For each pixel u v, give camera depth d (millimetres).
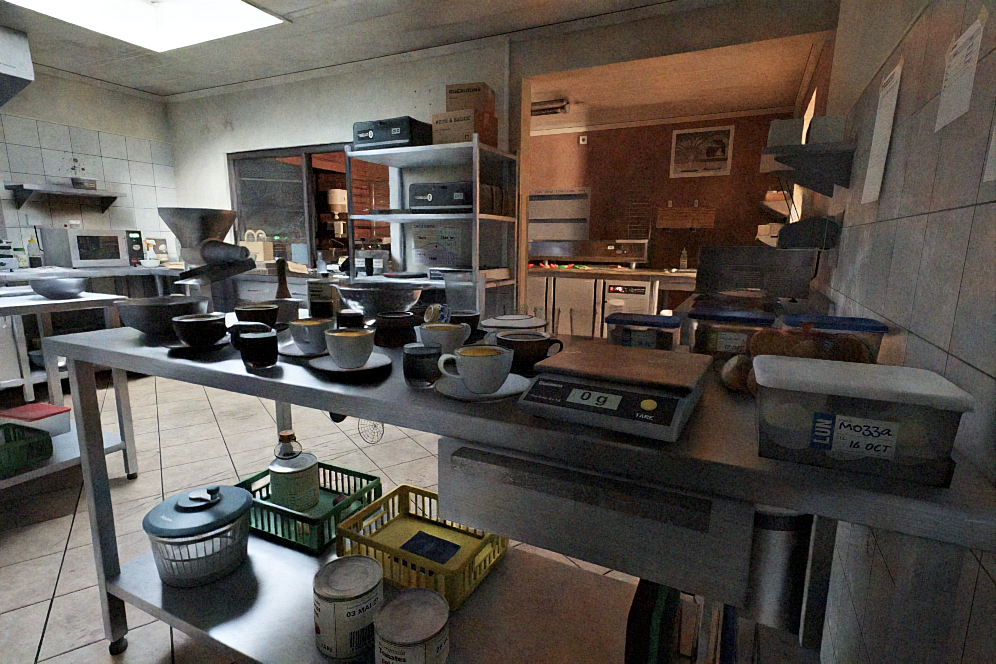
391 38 3202
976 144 692
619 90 4239
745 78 3919
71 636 1489
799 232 1723
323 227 6970
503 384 852
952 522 493
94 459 1320
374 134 3046
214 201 4577
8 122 3721
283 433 1731
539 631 1203
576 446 657
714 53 2726
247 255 1479
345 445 2855
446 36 3160
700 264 2292
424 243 3644
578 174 5680
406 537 1553
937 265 784
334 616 1093
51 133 3943
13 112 3743
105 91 4235
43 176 3921
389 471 2540
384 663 995
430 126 3087
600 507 659
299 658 1121
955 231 730
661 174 5293
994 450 561
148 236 4620
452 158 3156
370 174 6959
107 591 1378
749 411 759
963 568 607
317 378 913
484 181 3356
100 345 1173
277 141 4122
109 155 4295
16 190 3784
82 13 3097
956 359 681
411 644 973
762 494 565
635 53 2823
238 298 4639
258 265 3571
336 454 2735
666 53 2755
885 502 514
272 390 905
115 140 4325
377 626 1013
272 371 958
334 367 961
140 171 4515
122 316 1270
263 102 4121
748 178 4948
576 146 5641
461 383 854
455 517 770
